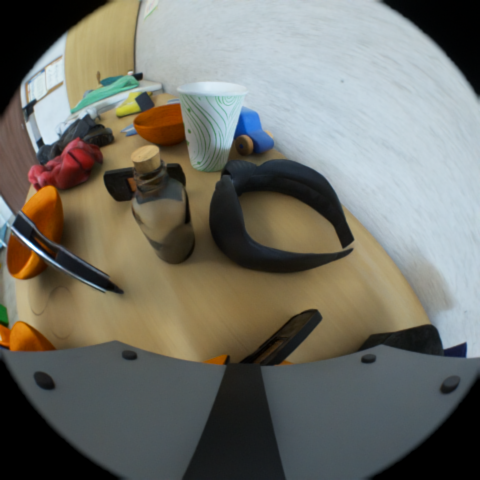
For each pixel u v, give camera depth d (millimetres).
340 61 111
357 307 148
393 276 177
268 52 167
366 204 210
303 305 143
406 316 147
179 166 152
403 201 158
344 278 164
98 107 337
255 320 131
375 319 142
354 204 227
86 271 81
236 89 157
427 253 147
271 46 154
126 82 363
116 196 160
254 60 195
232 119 157
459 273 96
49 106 477
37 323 66
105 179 136
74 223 141
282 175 182
